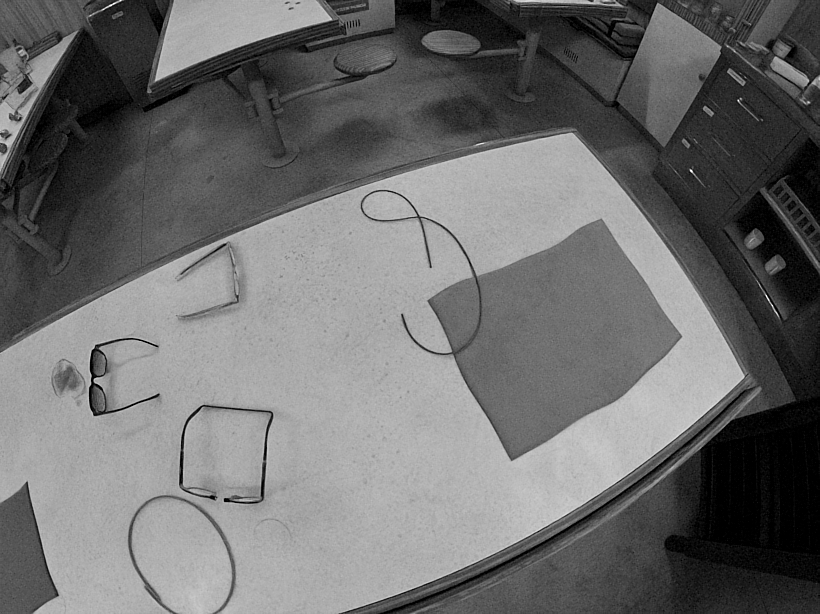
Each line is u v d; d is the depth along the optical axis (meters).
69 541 0.436
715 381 0.569
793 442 0.722
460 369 0.589
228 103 2.085
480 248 0.685
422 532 0.487
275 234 0.701
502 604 1.001
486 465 0.528
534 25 1.596
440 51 1.533
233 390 0.573
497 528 0.487
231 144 1.894
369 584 0.452
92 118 2.145
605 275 0.662
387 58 1.490
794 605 0.838
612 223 0.717
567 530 0.480
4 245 1.671
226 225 1.642
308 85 2.122
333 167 1.781
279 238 0.697
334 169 1.775
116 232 1.655
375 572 0.460
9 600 0.362
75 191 1.827
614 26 1.636
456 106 1.998
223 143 1.903
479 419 0.557
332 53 2.309
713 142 1.293
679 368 0.583
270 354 0.600
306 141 1.873
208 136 1.942
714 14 1.146
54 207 1.780
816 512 0.624
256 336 0.613
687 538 0.927
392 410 0.564
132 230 1.655
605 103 2.054
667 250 0.692
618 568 1.026
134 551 0.446
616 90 1.933
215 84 2.213
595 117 2.011
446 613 0.993
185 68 0.974
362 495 0.510
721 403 0.551
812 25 0.859
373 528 0.489
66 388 0.560
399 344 0.609
